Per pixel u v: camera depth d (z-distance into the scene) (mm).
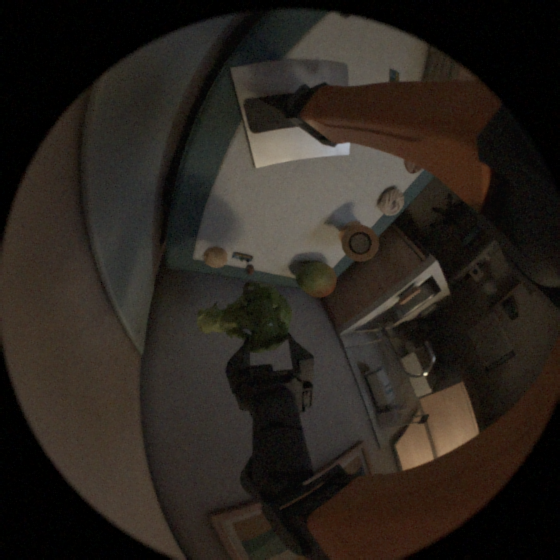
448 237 1534
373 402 577
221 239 415
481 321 1139
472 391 670
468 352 1219
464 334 1304
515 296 790
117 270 144
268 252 501
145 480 114
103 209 82
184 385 328
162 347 350
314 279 519
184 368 353
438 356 1519
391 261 567
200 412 308
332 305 799
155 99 62
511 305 773
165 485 149
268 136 231
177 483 166
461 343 1317
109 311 146
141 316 279
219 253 430
